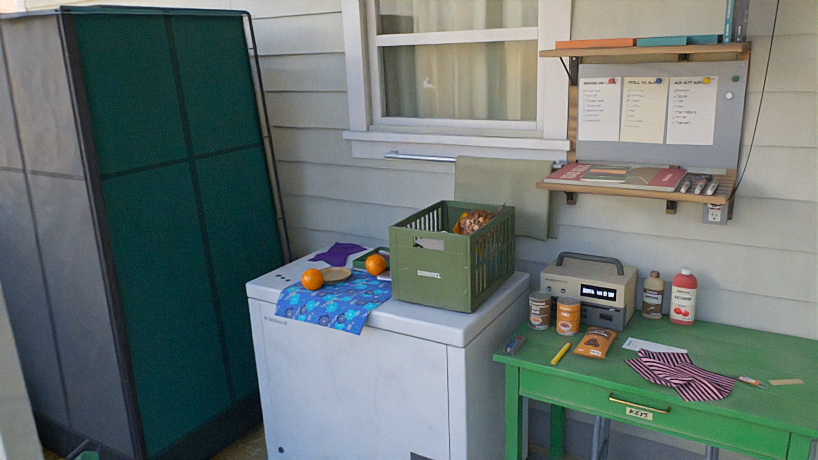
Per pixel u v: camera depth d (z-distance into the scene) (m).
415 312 2.057
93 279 2.226
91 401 2.432
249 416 2.799
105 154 2.126
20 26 2.110
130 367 2.259
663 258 2.199
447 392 2.013
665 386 1.755
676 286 2.098
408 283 2.104
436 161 2.498
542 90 2.304
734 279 2.092
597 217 2.282
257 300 2.387
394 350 2.084
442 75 2.629
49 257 2.354
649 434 2.401
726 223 2.025
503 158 2.349
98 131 2.099
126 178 2.199
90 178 2.068
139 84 2.215
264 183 2.771
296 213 3.075
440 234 1.987
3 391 1.636
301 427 2.447
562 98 2.224
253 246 2.743
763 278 2.045
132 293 2.253
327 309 2.150
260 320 2.405
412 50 2.690
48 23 2.023
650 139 2.096
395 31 2.711
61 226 2.260
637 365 1.870
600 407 1.867
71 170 2.144
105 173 2.131
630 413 1.821
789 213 1.960
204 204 2.499
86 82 2.051
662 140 2.077
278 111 2.960
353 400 2.252
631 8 2.040
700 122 2.002
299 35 2.776
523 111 2.468
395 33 2.714
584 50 1.834
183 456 2.502
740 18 1.733
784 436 1.612
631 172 2.039
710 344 1.979
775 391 1.707
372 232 2.852
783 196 1.949
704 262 2.131
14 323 2.627
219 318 2.609
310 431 2.424
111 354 2.276
